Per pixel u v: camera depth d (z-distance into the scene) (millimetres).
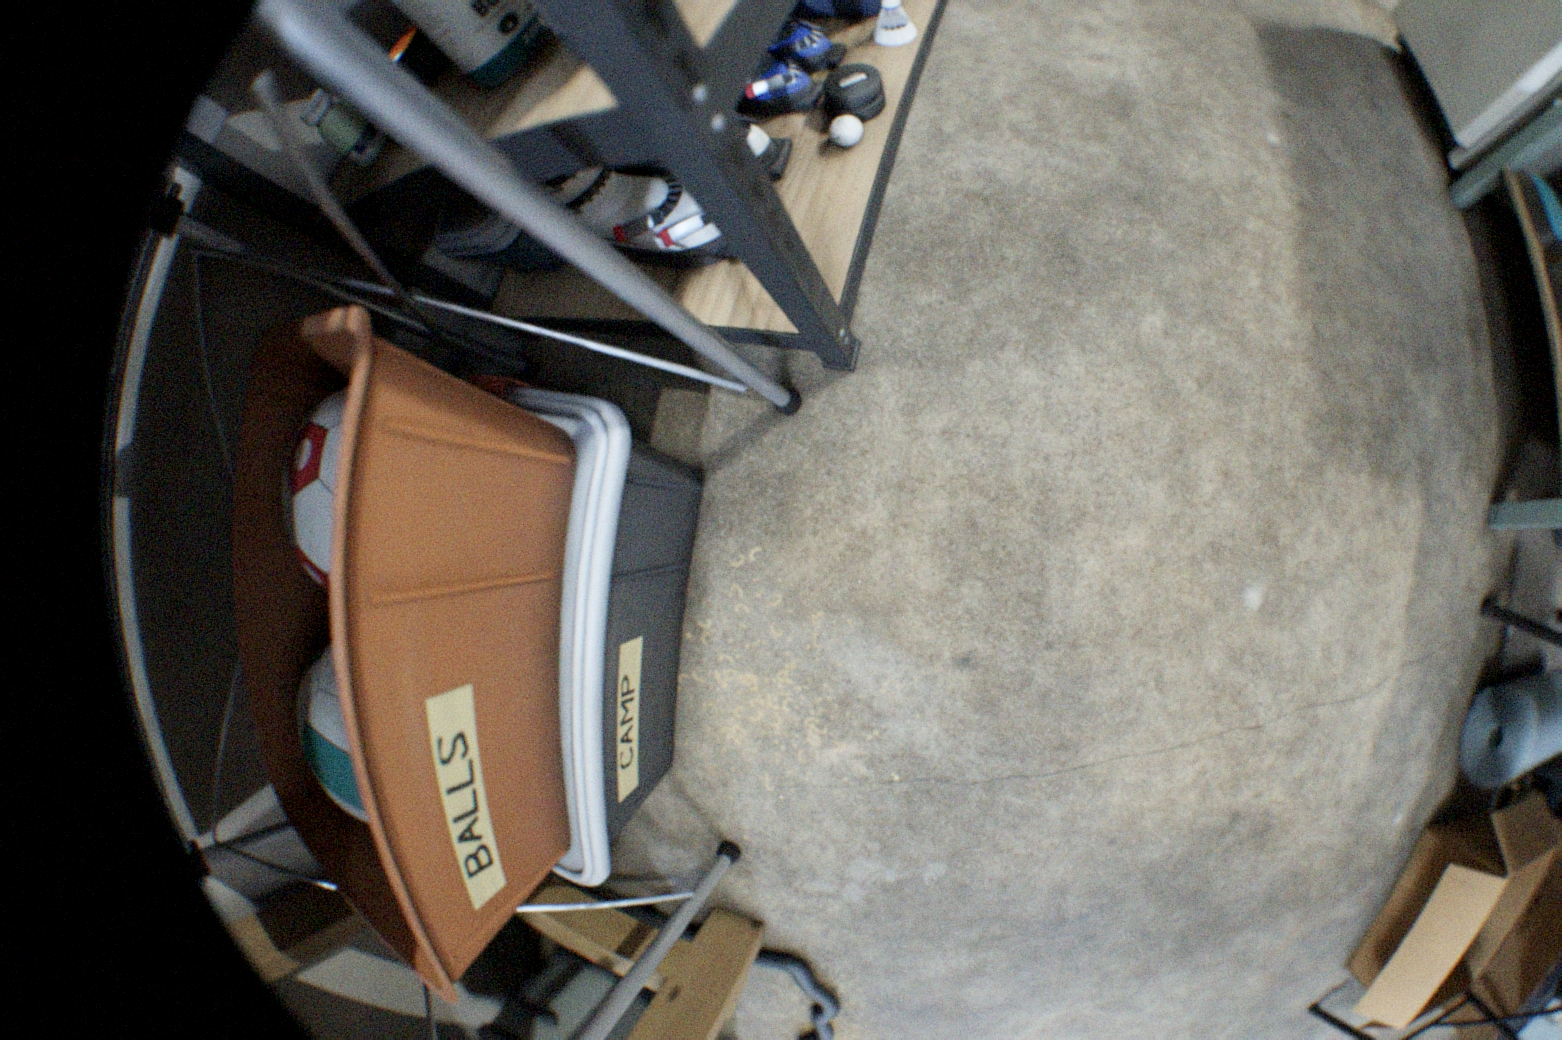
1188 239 653
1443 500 611
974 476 636
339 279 200
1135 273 650
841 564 632
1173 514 625
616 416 398
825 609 628
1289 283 645
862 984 578
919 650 622
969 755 609
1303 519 619
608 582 400
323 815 173
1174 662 611
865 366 650
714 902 596
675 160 230
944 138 675
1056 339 646
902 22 553
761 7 208
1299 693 600
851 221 562
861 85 525
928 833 602
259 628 169
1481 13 284
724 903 596
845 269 557
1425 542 608
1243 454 628
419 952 133
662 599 554
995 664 618
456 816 208
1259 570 616
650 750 534
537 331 353
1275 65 682
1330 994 526
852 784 610
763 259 358
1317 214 653
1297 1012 527
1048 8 699
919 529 633
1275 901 568
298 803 151
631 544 466
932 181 669
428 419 207
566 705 375
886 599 627
